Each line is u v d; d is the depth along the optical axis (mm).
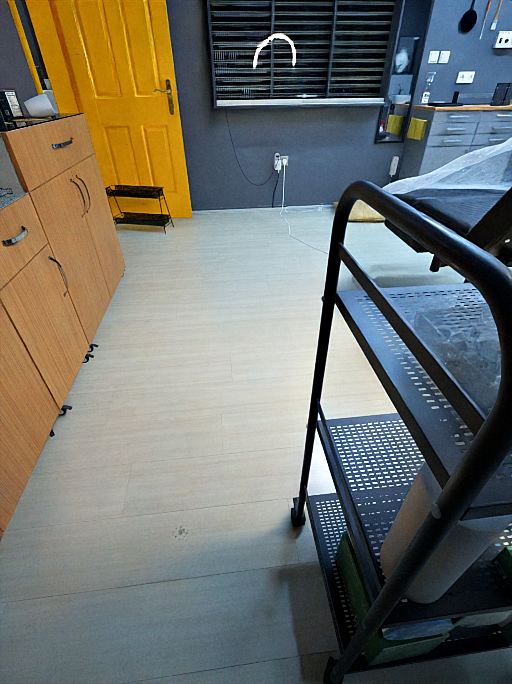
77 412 1406
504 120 2971
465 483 243
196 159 3243
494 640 698
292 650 810
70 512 1076
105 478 1169
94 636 833
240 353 1705
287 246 2822
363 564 524
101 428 1339
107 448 1265
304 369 1605
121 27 2558
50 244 1353
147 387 1519
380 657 629
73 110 2863
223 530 1029
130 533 1024
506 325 195
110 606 881
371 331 462
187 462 1215
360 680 768
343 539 748
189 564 957
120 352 1720
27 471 1094
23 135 1220
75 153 1665
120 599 893
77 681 771
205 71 2856
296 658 798
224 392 1490
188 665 790
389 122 3227
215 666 789
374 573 444
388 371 398
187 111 3008
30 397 1141
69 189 1566
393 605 398
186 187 3262
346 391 1488
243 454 1240
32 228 1232
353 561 696
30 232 1217
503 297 197
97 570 947
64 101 2821
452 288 556
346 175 3483
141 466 1204
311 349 1726
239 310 2030
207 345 1760
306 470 839
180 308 2054
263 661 795
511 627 678
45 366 1248
